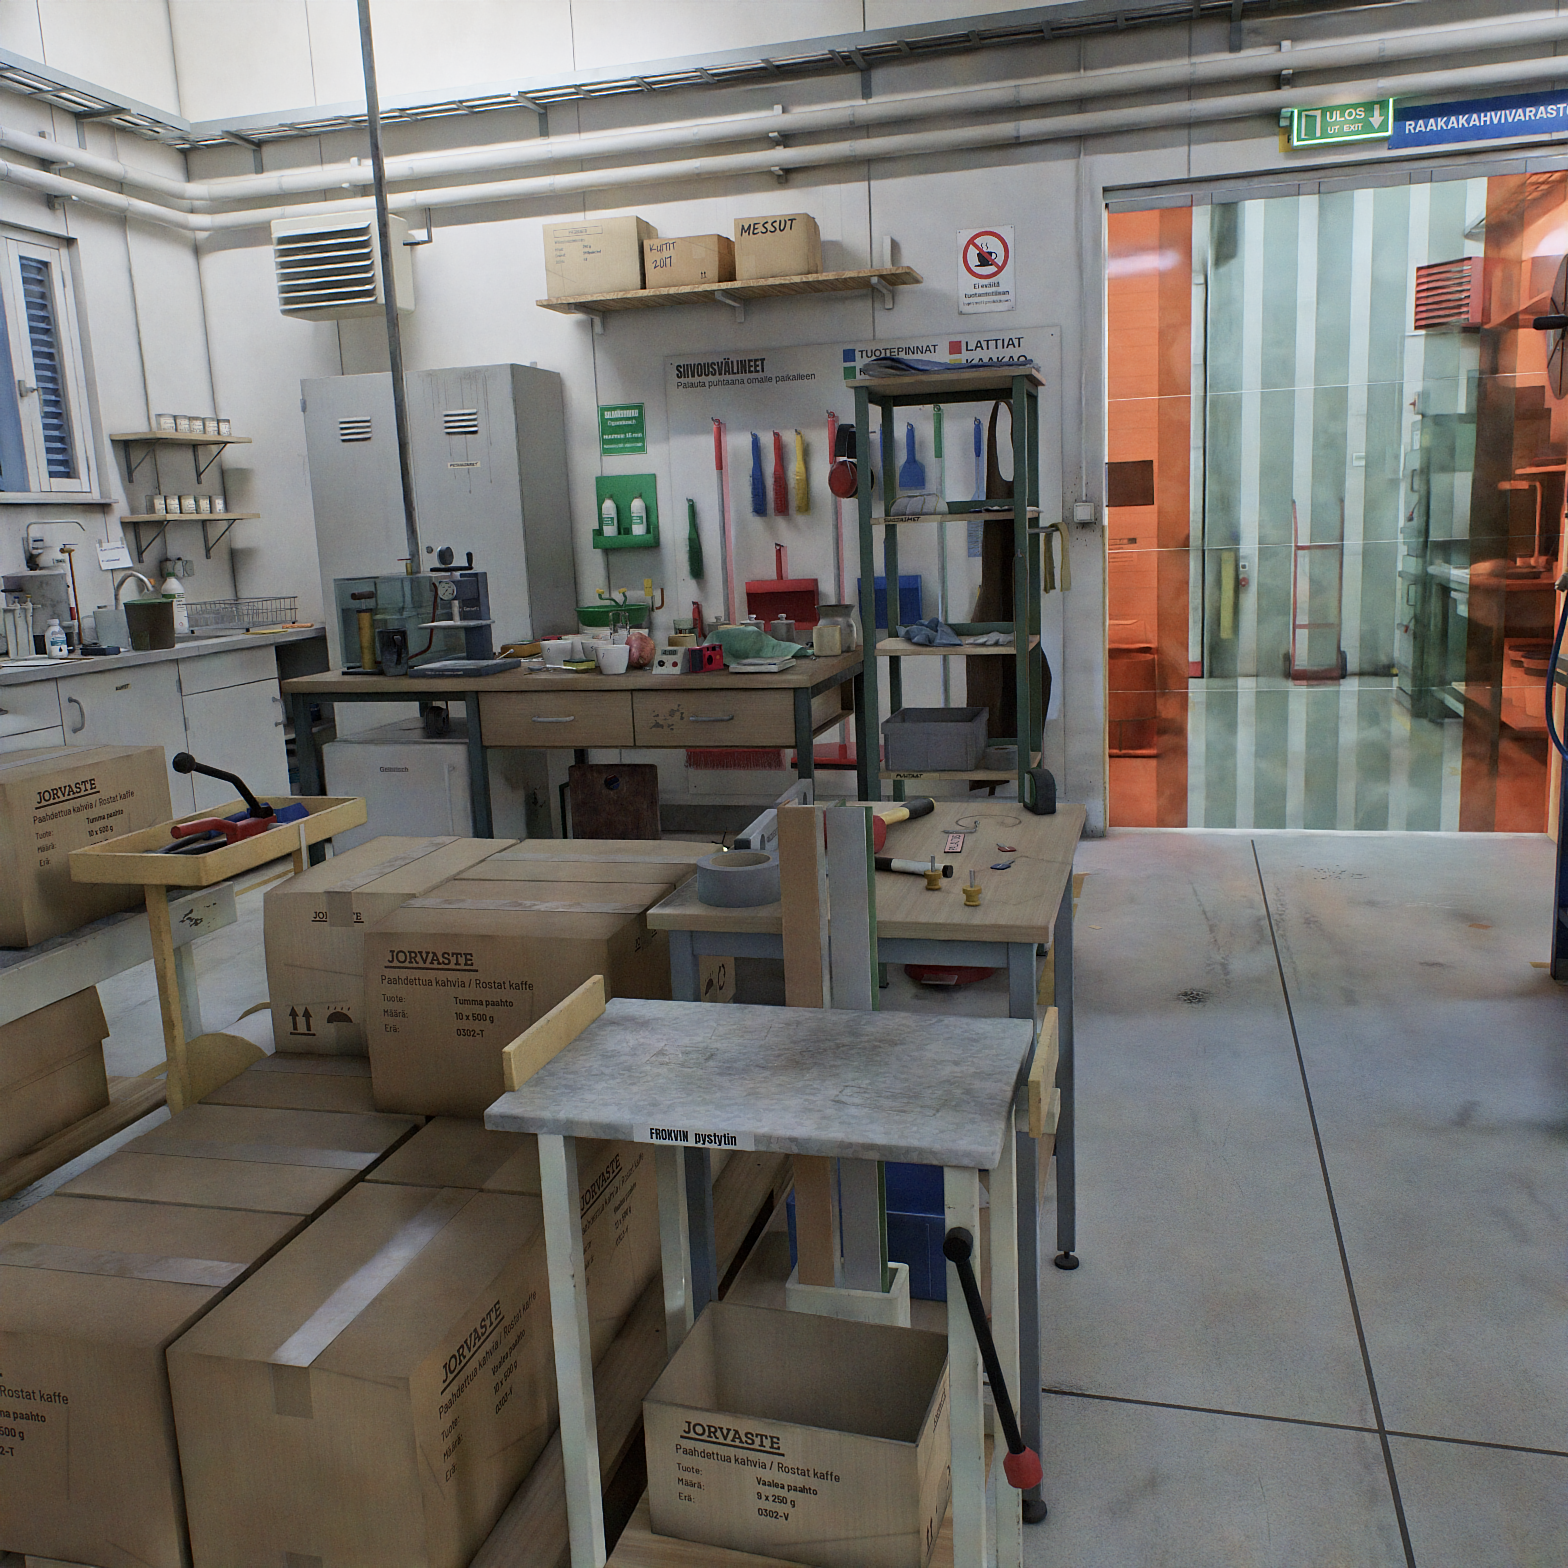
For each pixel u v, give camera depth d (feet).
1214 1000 12.020
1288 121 15.946
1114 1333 7.267
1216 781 21.325
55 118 17.425
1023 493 11.588
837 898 5.319
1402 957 12.915
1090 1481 6.177
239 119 18.558
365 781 12.854
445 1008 6.740
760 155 17.316
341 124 18.717
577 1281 4.618
